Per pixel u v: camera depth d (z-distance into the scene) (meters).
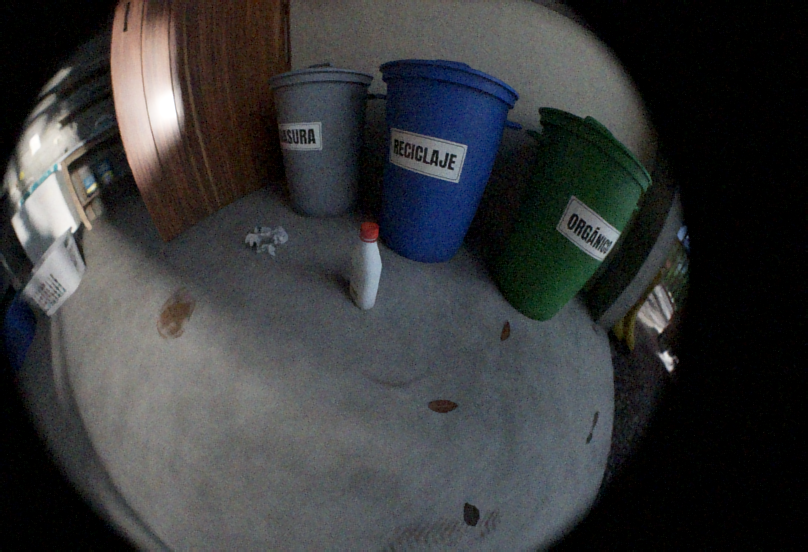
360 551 0.109
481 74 0.201
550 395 0.260
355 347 0.410
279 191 0.973
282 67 0.681
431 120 0.324
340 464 0.244
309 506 0.183
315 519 0.163
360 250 0.383
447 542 0.093
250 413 0.302
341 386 0.350
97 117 0.686
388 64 0.292
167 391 0.299
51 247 0.348
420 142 0.370
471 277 0.547
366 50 0.500
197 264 0.592
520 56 0.224
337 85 0.433
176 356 0.364
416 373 0.363
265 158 0.926
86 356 0.276
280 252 0.627
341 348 0.408
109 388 0.247
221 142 0.691
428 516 0.151
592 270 0.244
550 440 0.181
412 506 0.174
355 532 0.143
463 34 0.284
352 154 0.625
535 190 0.331
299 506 0.181
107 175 1.128
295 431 0.286
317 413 0.312
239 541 0.099
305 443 0.271
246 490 0.190
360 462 0.246
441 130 0.327
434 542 0.102
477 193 0.423
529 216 0.364
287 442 0.270
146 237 0.742
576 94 0.166
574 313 0.409
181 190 0.644
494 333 0.410
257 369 0.368
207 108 0.551
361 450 0.262
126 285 0.513
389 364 0.380
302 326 0.445
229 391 0.328
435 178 0.406
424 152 0.379
